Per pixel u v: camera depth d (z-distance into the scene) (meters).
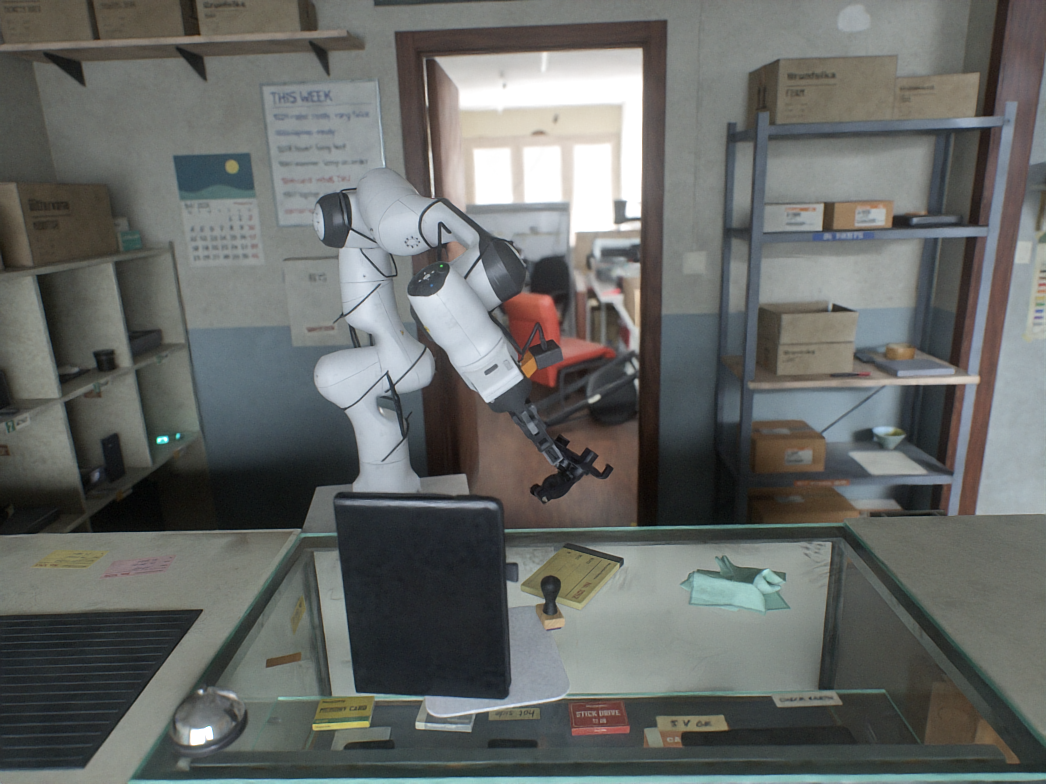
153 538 1.289
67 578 1.161
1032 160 2.585
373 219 1.174
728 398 2.859
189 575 1.157
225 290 2.790
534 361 1.034
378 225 1.166
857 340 2.782
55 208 2.155
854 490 2.955
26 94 2.539
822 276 2.718
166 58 2.563
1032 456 2.895
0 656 0.959
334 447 2.959
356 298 1.411
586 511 3.447
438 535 0.792
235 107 2.603
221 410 2.927
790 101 2.221
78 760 0.775
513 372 0.953
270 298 2.794
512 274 1.026
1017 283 2.707
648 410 2.867
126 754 0.786
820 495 2.733
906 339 2.776
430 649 0.835
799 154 2.599
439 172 2.776
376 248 1.383
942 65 2.506
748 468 2.513
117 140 2.645
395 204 1.160
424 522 0.790
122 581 1.146
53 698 0.874
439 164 2.768
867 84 2.214
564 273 6.280
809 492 2.763
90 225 2.328
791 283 2.728
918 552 1.148
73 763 0.771
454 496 0.795
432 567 0.804
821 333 2.432
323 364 1.423
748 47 2.506
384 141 2.622
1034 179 2.603
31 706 0.861
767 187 2.634
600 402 4.596
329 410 2.915
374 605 0.828
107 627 1.016
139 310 2.771
